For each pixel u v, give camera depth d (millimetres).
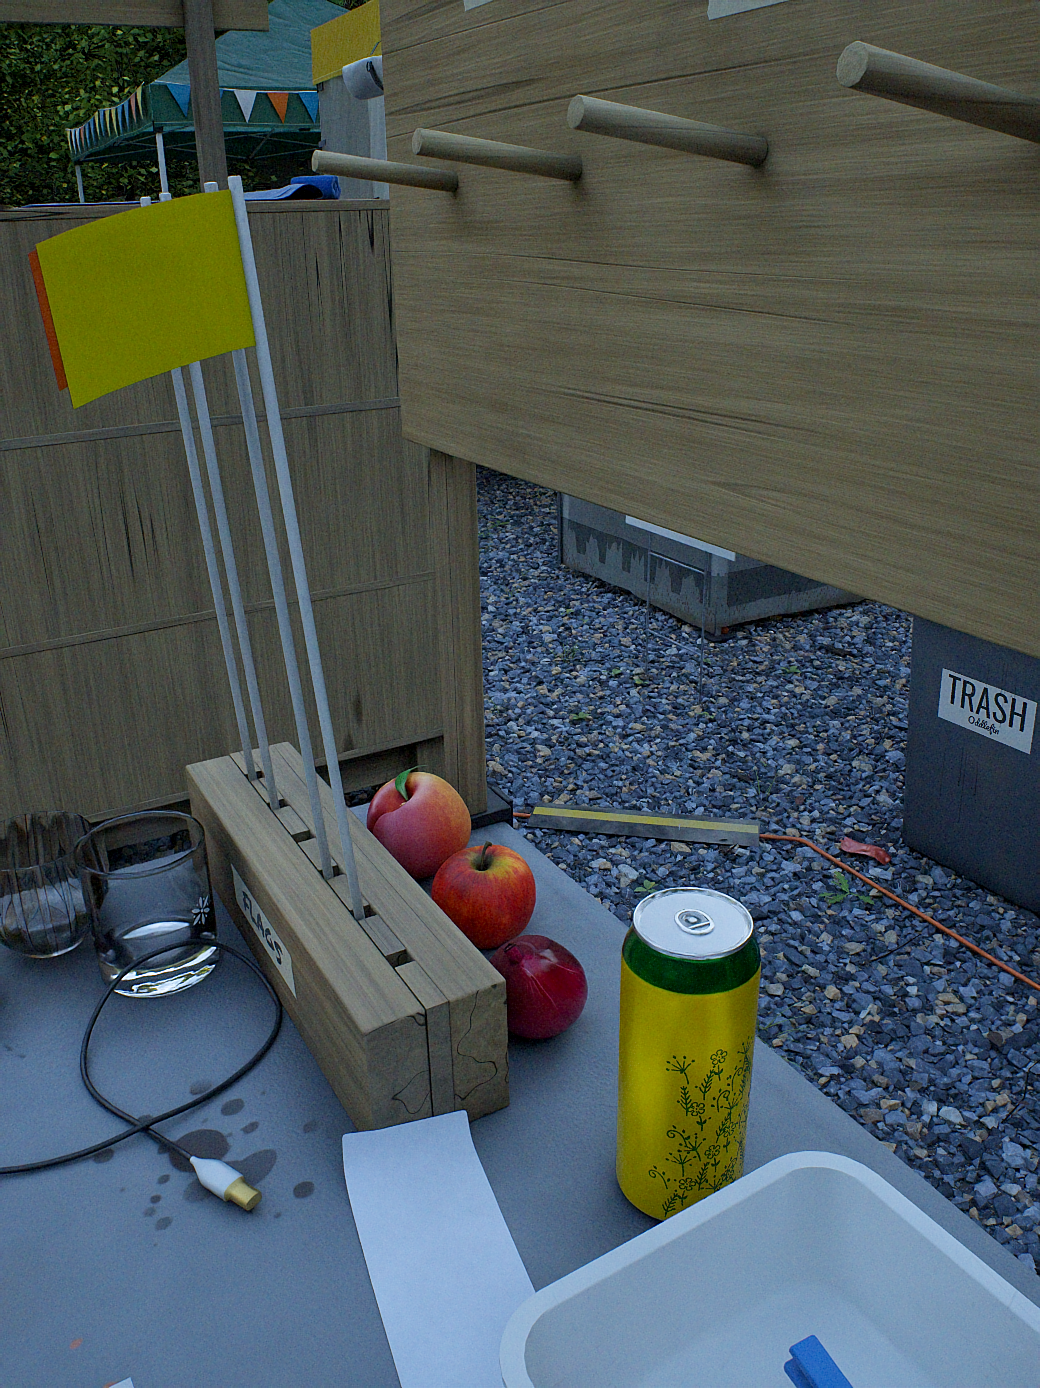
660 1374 449
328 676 2152
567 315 590
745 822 2347
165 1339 473
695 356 506
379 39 4486
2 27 16013
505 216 623
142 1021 674
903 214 389
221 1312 486
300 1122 594
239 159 9834
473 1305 487
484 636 3492
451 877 718
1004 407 371
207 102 1719
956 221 371
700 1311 458
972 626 401
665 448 540
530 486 5510
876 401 419
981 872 2101
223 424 1896
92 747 1966
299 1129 589
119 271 445
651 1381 446
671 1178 508
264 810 743
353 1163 556
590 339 576
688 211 489
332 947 599
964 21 351
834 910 2067
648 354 536
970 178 363
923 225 383
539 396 632
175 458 1876
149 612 1939
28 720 1895
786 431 465
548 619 3629
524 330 631
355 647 2161
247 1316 484
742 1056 490
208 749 2077
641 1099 501
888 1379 444
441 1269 505
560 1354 418
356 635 2153
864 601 3701
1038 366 356
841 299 423
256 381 1901
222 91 6789
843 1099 1609
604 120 401
